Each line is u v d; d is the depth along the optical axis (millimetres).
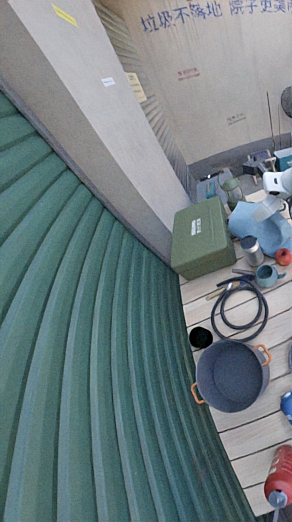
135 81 1003
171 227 896
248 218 659
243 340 511
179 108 1315
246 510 362
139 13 571
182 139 1566
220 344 448
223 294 599
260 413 393
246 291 621
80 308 315
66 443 128
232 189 742
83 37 259
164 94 1144
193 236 628
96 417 213
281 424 373
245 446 334
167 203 936
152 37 742
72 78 245
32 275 203
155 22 670
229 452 321
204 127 1591
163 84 1073
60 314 247
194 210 715
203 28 862
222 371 462
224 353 495
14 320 141
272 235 672
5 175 158
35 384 135
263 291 618
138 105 738
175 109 1302
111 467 167
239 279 624
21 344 139
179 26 772
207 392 368
